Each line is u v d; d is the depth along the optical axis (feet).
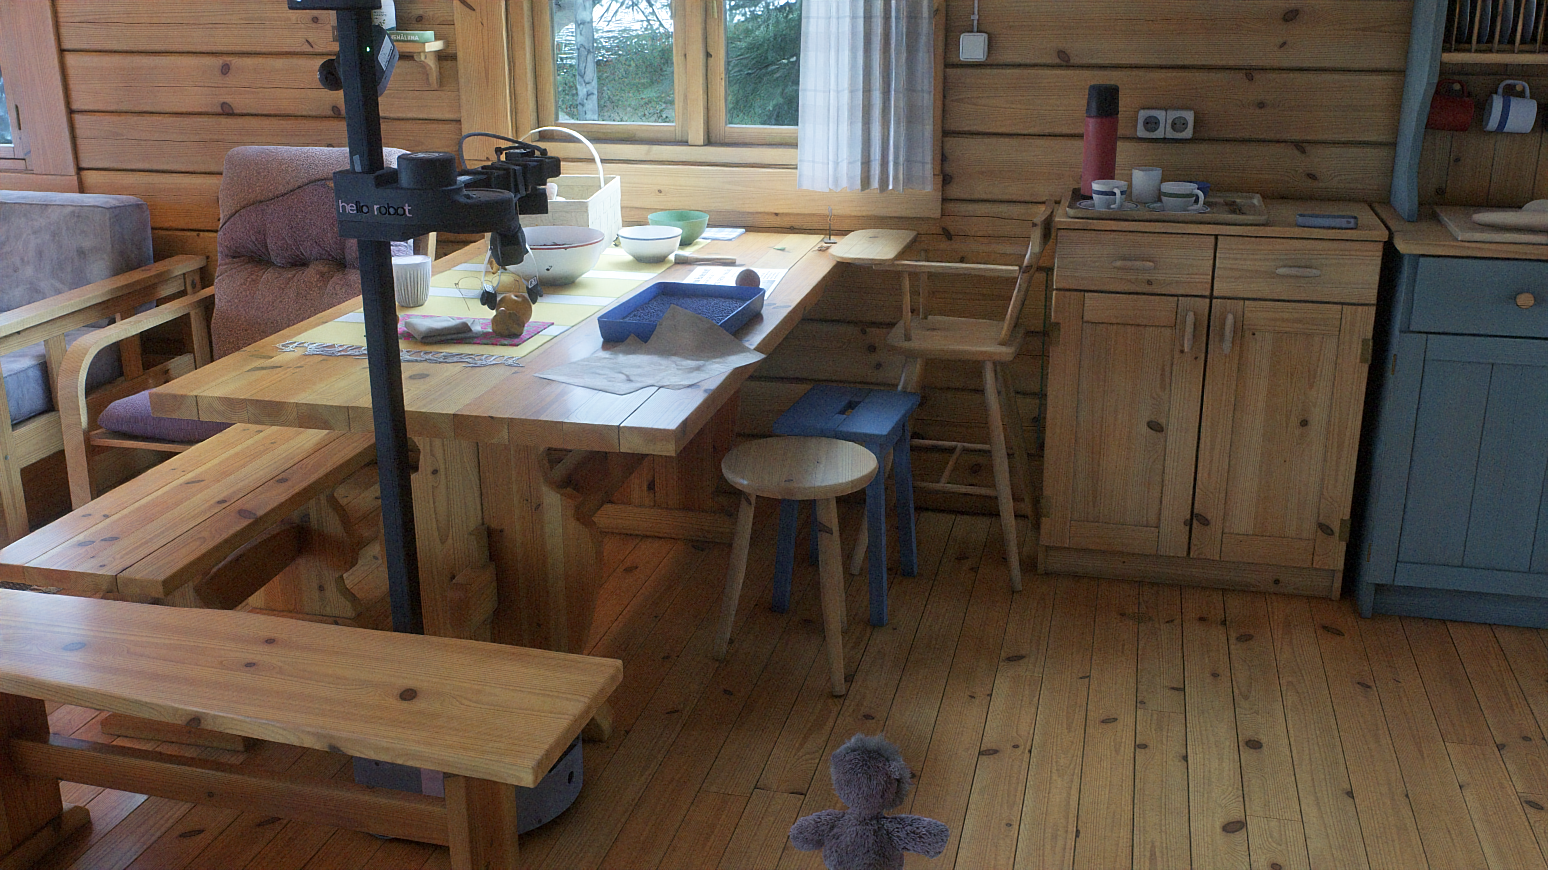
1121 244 10.834
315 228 12.429
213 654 7.452
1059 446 11.405
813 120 11.970
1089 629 10.889
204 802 7.688
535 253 10.473
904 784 7.199
